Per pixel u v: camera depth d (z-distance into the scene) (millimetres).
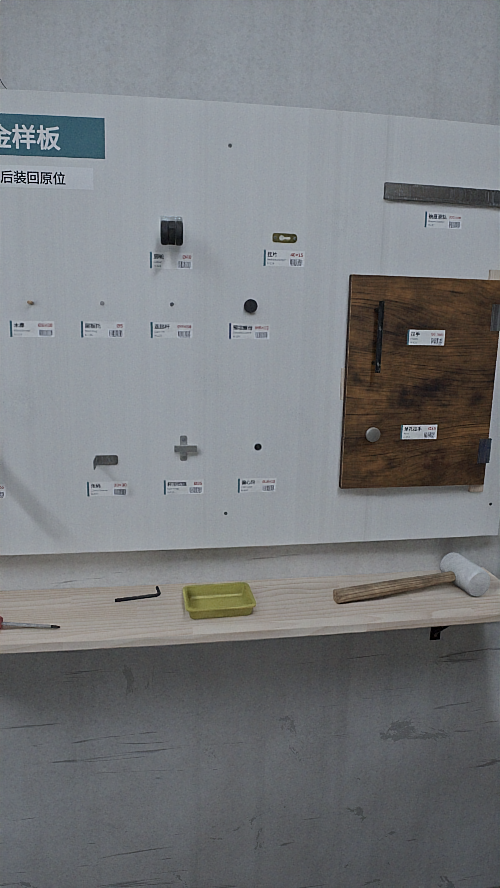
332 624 1035
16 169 947
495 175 1069
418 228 1068
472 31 1047
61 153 952
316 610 1084
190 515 1116
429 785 1393
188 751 1271
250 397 1087
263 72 1010
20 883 1280
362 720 1322
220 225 1015
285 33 1001
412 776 1379
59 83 965
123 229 993
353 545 1226
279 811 1342
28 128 937
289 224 1032
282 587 1174
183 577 1183
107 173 970
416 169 1045
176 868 1333
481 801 1431
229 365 1068
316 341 1083
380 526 1182
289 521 1150
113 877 1313
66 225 977
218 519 1127
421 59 1044
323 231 1044
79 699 1205
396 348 1085
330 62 1023
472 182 1065
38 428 1040
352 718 1317
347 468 1120
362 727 1327
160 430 1074
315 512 1154
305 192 1025
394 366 1092
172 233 970
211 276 1031
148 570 1169
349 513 1166
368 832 1396
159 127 967
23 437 1039
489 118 1085
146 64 979
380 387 1096
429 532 1202
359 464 1122
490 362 1119
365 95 1043
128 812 1281
